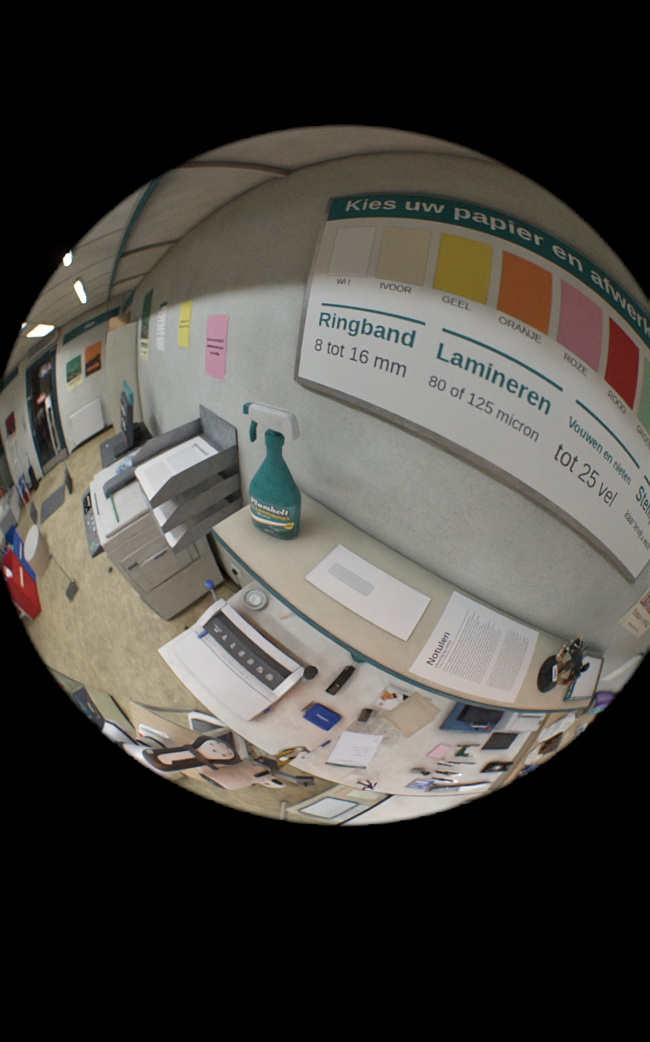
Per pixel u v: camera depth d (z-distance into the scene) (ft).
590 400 0.593
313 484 2.001
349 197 0.654
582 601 0.866
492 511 1.211
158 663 3.111
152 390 4.214
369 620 1.304
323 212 0.842
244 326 1.717
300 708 1.785
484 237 0.503
